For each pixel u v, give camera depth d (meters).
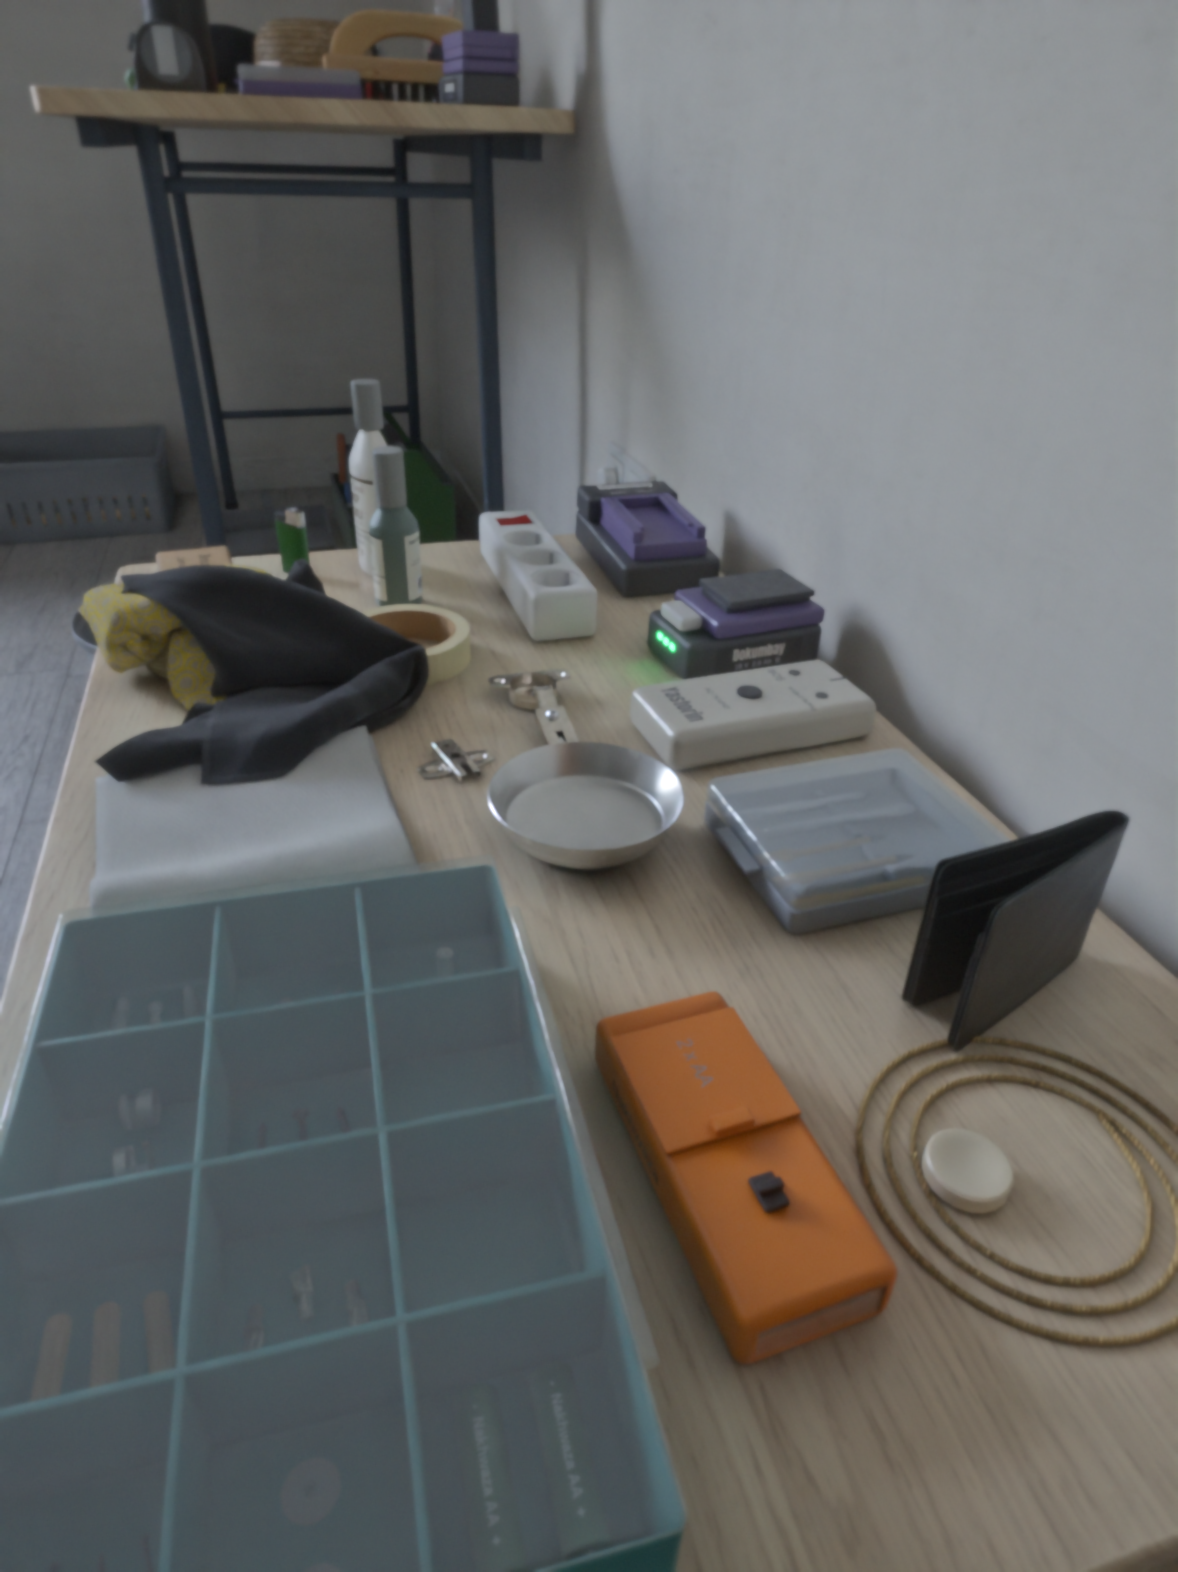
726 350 0.934
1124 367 0.502
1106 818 0.462
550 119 1.178
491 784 0.557
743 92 0.839
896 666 0.732
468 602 0.866
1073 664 0.562
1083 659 0.555
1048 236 0.539
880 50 0.656
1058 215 0.530
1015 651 0.607
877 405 0.712
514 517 0.935
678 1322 0.337
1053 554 0.566
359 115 1.122
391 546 0.811
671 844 0.570
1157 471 0.491
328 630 0.699
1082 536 0.544
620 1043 0.403
